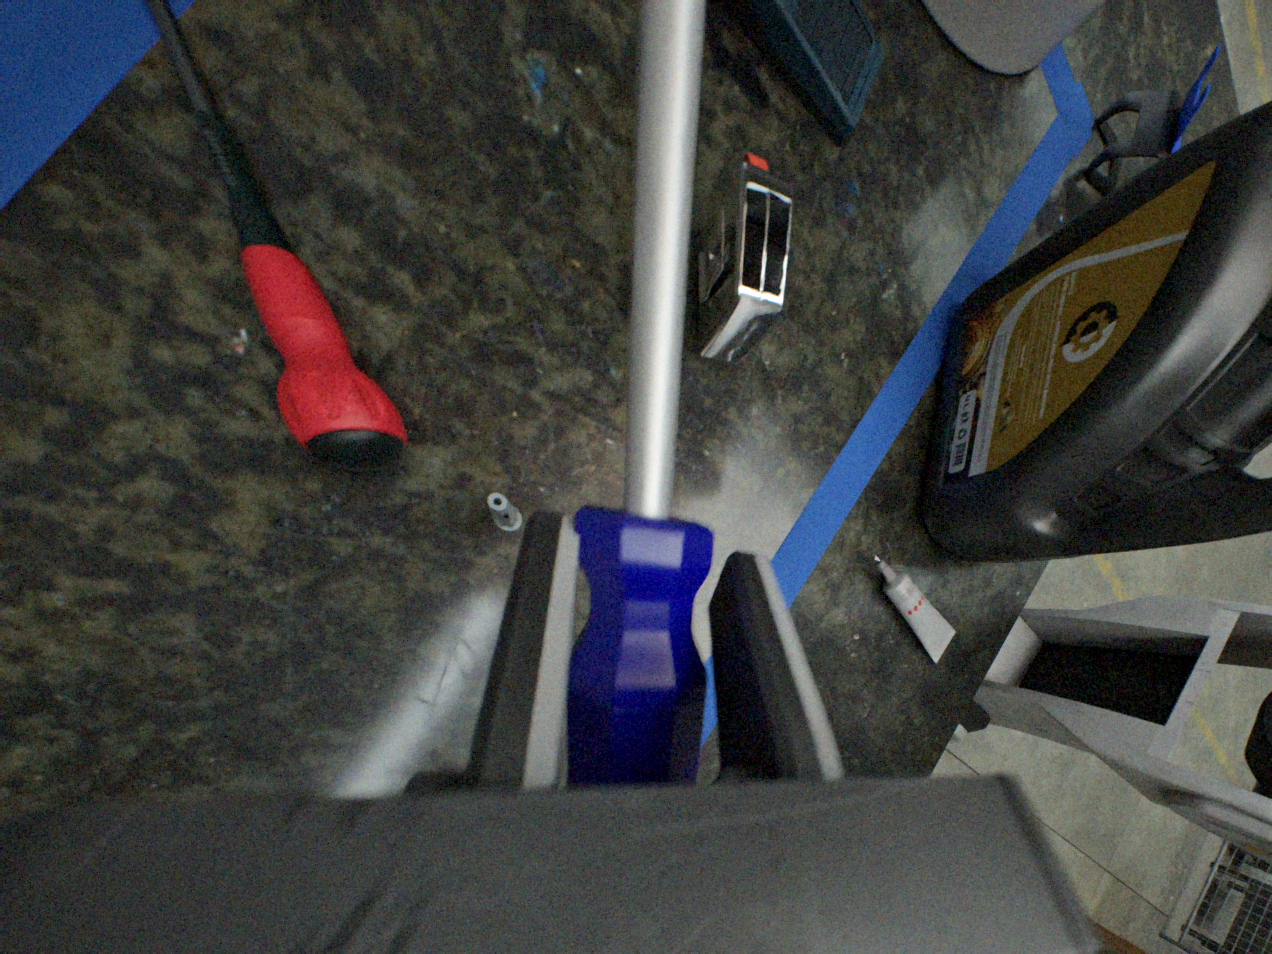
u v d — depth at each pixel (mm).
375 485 209
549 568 71
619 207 234
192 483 184
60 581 173
